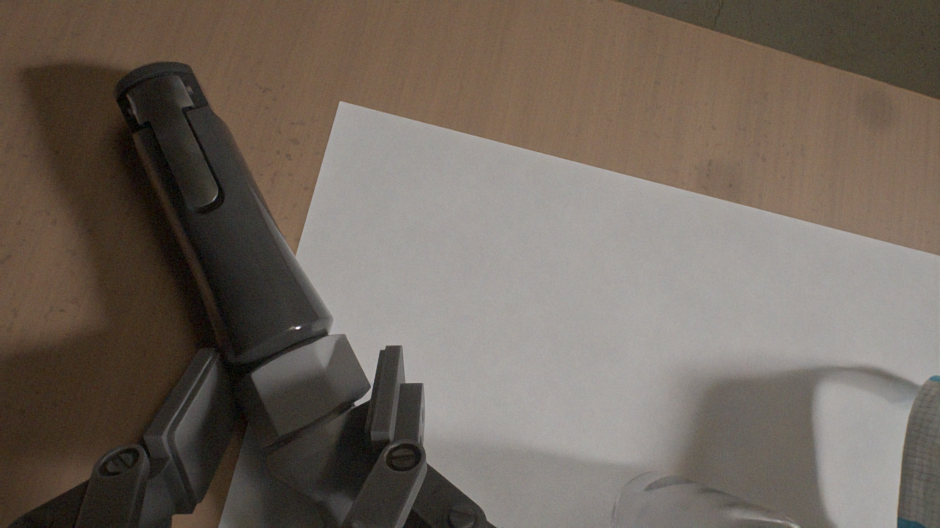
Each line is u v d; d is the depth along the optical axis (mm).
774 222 245
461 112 236
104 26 223
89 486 137
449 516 134
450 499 138
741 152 250
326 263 216
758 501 221
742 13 995
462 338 218
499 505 208
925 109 268
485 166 232
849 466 228
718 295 235
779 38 995
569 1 253
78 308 202
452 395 213
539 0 251
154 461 150
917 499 208
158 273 208
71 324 200
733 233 242
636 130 245
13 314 199
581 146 240
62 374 197
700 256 237
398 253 221
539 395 217
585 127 242
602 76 248
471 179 231
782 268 241
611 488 214
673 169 244
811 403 231
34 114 213
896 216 254
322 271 215
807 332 237
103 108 217
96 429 195
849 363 237
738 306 235
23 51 217
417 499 138
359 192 223
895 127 263
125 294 205
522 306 223
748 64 259
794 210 248
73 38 220
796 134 256
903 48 1027
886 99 266
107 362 200
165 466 149
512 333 221
